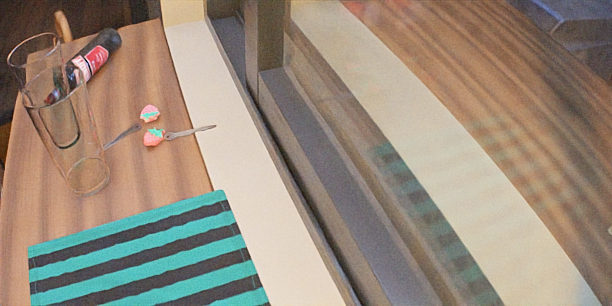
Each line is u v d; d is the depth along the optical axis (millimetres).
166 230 360
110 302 305
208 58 548
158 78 512
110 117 457
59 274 315
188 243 353
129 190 388
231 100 489
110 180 394
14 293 294
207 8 581
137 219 365
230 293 324
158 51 556
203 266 339
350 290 311
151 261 337
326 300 327
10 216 349
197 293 321
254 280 334
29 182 381
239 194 395
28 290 299
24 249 327
